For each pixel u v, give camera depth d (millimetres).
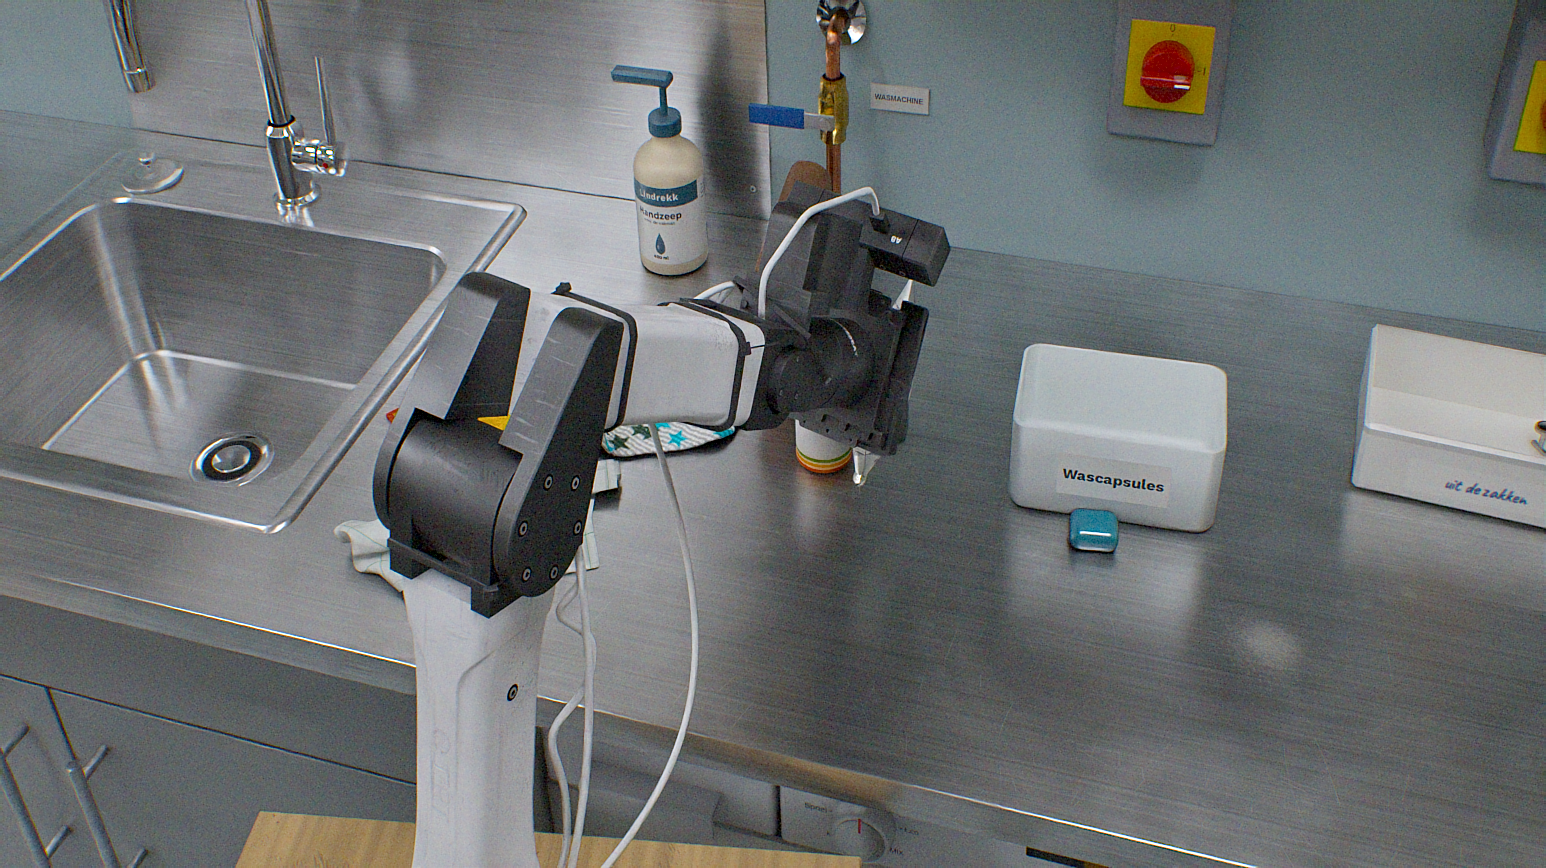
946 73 1447
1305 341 1396
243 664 1259
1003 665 1105
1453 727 1047
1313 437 1290
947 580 1174
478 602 718
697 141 1569
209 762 1352
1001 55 1420
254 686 1270
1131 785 1019
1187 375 1251
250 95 1720
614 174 1622
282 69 1687
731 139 1555
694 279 1510
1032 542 1203
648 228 1493
